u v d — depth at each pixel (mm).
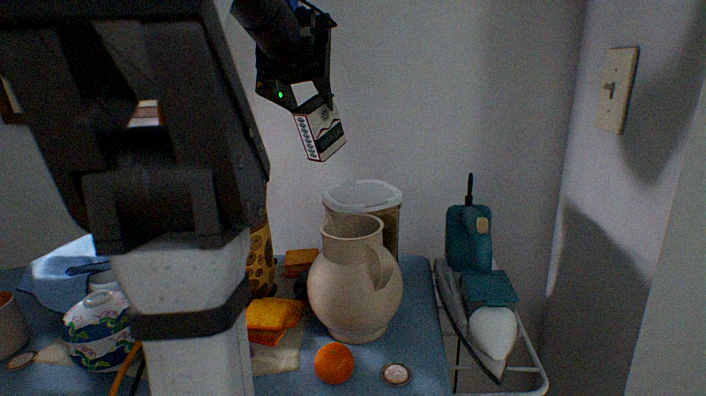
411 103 724
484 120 722
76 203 188
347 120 748
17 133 831
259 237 606
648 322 504
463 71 695
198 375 209
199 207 189
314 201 817
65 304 563
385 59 701
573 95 690
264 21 398
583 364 670
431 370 482
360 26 685
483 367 496
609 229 579
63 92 164
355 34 691
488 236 556
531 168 745
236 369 231
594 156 620
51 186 870
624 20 533
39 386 493
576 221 687
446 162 758
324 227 527
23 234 927
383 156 766
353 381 472
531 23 656
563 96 693
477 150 743
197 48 157
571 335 715
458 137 738
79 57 166
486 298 491
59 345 566
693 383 531
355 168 781
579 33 654
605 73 572
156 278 199
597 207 613
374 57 702
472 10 658
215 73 165
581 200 667
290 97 531
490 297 493
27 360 534
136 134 196
